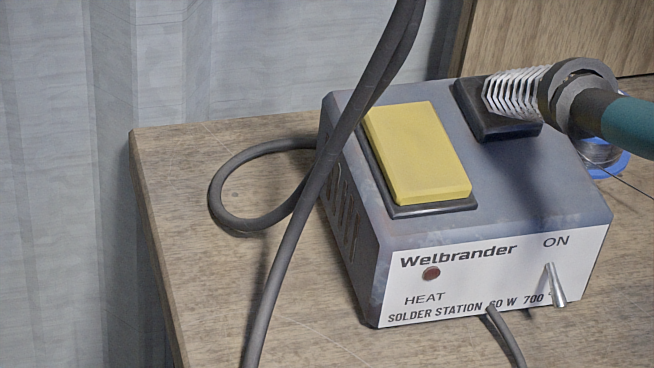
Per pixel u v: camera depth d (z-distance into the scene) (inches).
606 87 21.74
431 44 31.61
